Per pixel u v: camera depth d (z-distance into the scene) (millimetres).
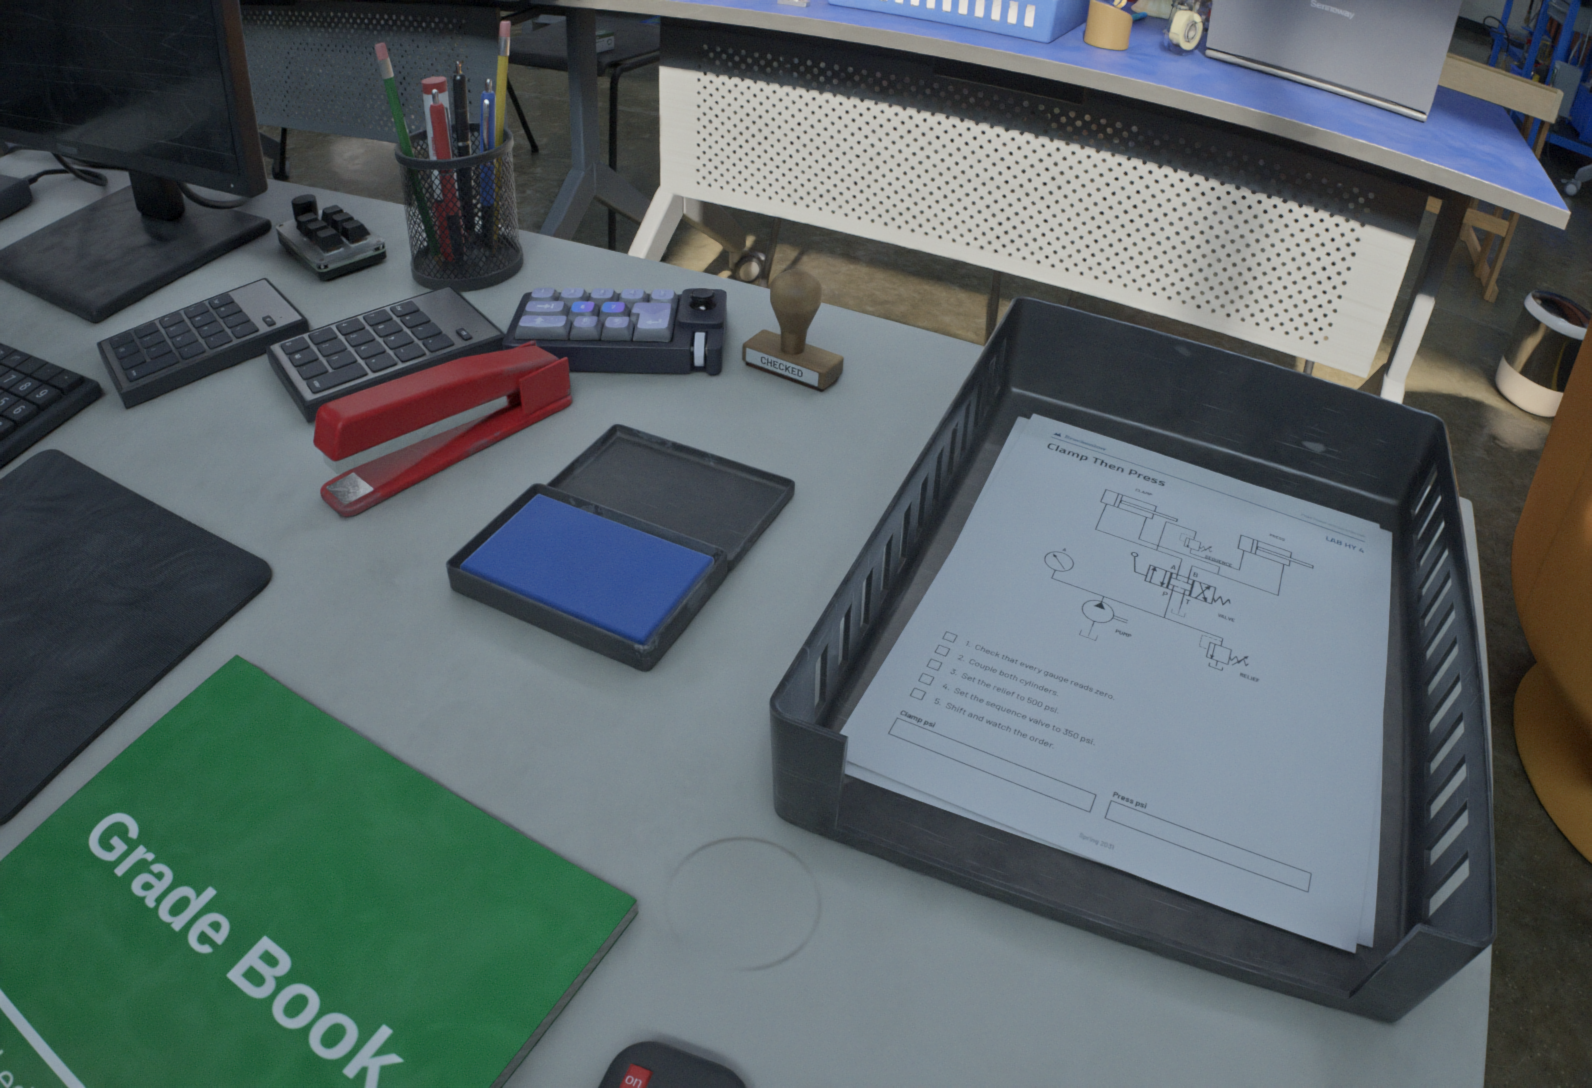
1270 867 368
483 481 540
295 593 469
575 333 616
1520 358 2094
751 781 402
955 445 519
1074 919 348
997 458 568
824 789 360
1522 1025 1010
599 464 550
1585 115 3829
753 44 1562
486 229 685
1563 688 1129
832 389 622
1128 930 341
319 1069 290
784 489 540
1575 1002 1025
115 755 387
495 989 319
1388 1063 307
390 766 386
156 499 518
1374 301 1354
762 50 1562
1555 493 1157
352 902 339
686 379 624
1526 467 1953
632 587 463
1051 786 398
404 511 519
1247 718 426
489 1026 308
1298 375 541
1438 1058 306
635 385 617
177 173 627
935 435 473
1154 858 372
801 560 503
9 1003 286
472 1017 310
